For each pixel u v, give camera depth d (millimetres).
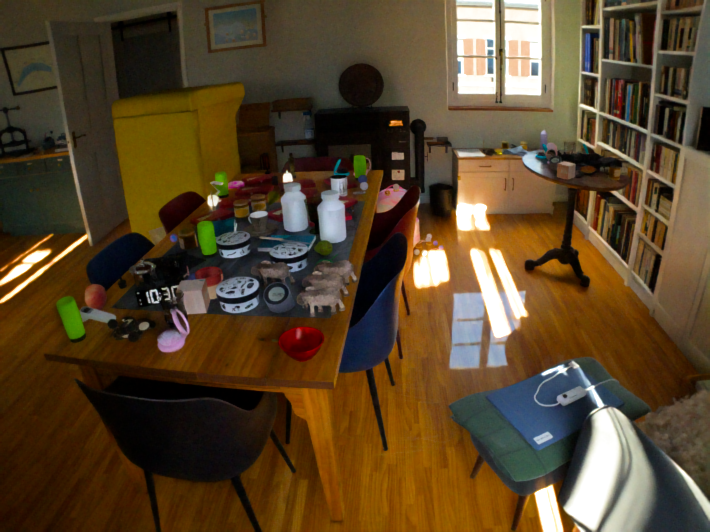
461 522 1512
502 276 3208
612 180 2621
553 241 3694
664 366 2169
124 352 1269
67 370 2354
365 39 4032
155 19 5628
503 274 3233
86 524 1479
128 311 1483
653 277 2648
